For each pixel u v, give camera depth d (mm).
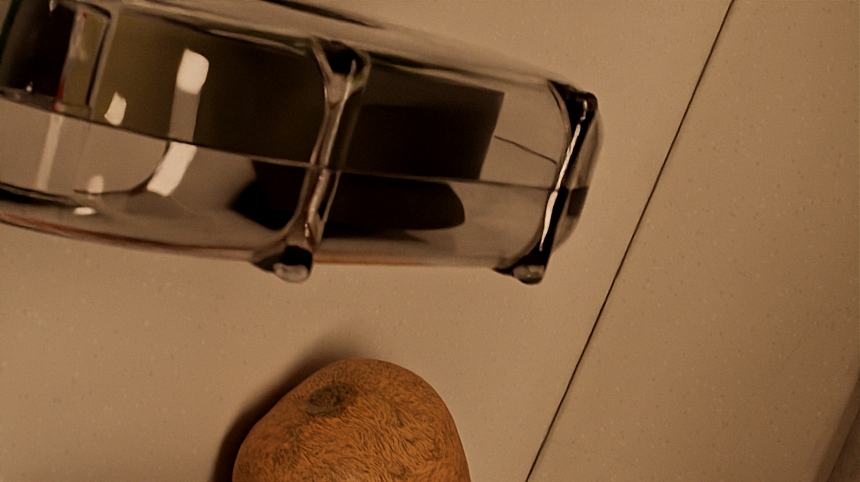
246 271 260
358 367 271
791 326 357
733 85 377
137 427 250
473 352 337
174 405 256
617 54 342
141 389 248
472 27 290
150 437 254
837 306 352
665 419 368
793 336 356
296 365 282
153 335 245
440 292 316
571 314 371
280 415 263
